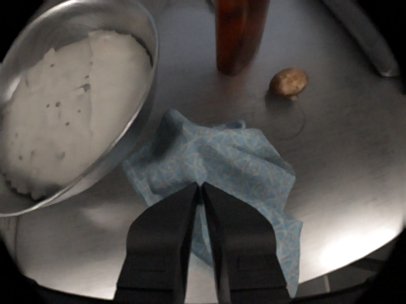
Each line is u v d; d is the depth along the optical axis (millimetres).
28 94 216
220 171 192
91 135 183
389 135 218
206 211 120
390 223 183
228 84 263
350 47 271
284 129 234
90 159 168
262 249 66
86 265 199
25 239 214
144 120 162
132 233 67
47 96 209
